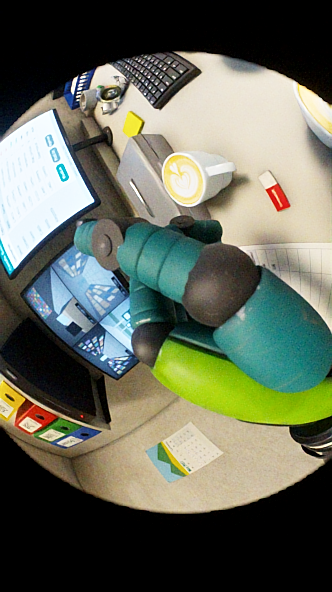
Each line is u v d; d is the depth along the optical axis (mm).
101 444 470
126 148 177
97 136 232
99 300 335
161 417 702
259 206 186
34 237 202
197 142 165
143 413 659
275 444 259
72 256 276
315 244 145
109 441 515
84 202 262
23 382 113
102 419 276
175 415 691
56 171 185
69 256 271
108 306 352
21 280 265
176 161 143
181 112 120
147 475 253
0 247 133
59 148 156
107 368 367
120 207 437
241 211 219
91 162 320
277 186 132
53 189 200
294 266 200
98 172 350
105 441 494
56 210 223
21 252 185
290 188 126
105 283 338
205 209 267
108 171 343
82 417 202
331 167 55
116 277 353
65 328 284
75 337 302
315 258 156
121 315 377
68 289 281
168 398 758
